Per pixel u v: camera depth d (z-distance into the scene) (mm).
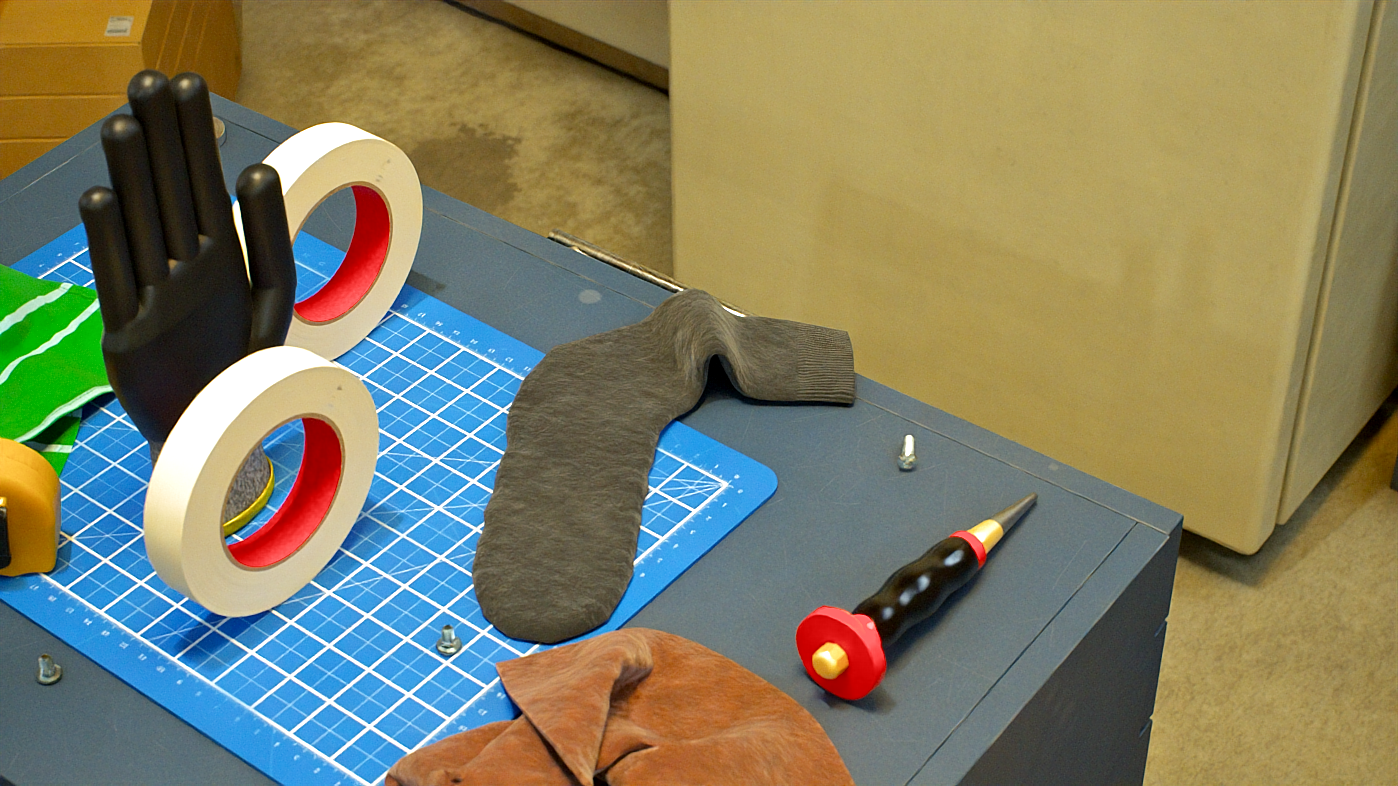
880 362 2603
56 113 2709
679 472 1270
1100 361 2416
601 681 1110
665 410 1295
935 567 1181
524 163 3090
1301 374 2326
